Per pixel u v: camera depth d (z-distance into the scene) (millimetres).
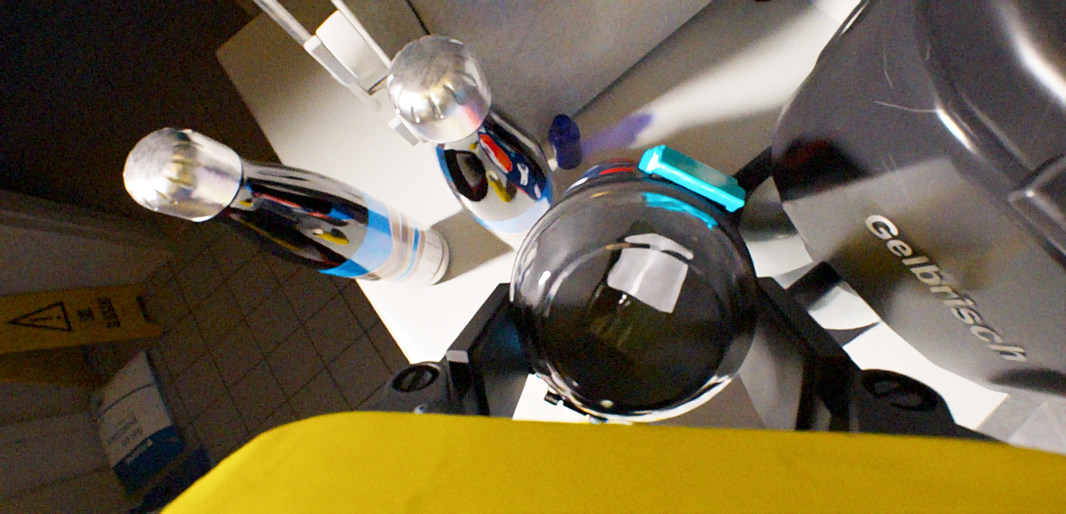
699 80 412
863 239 131
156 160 151
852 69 113
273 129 480
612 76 398
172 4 1910
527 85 311
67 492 1220
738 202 79
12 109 1920
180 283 1505
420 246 329
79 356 1431
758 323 89
